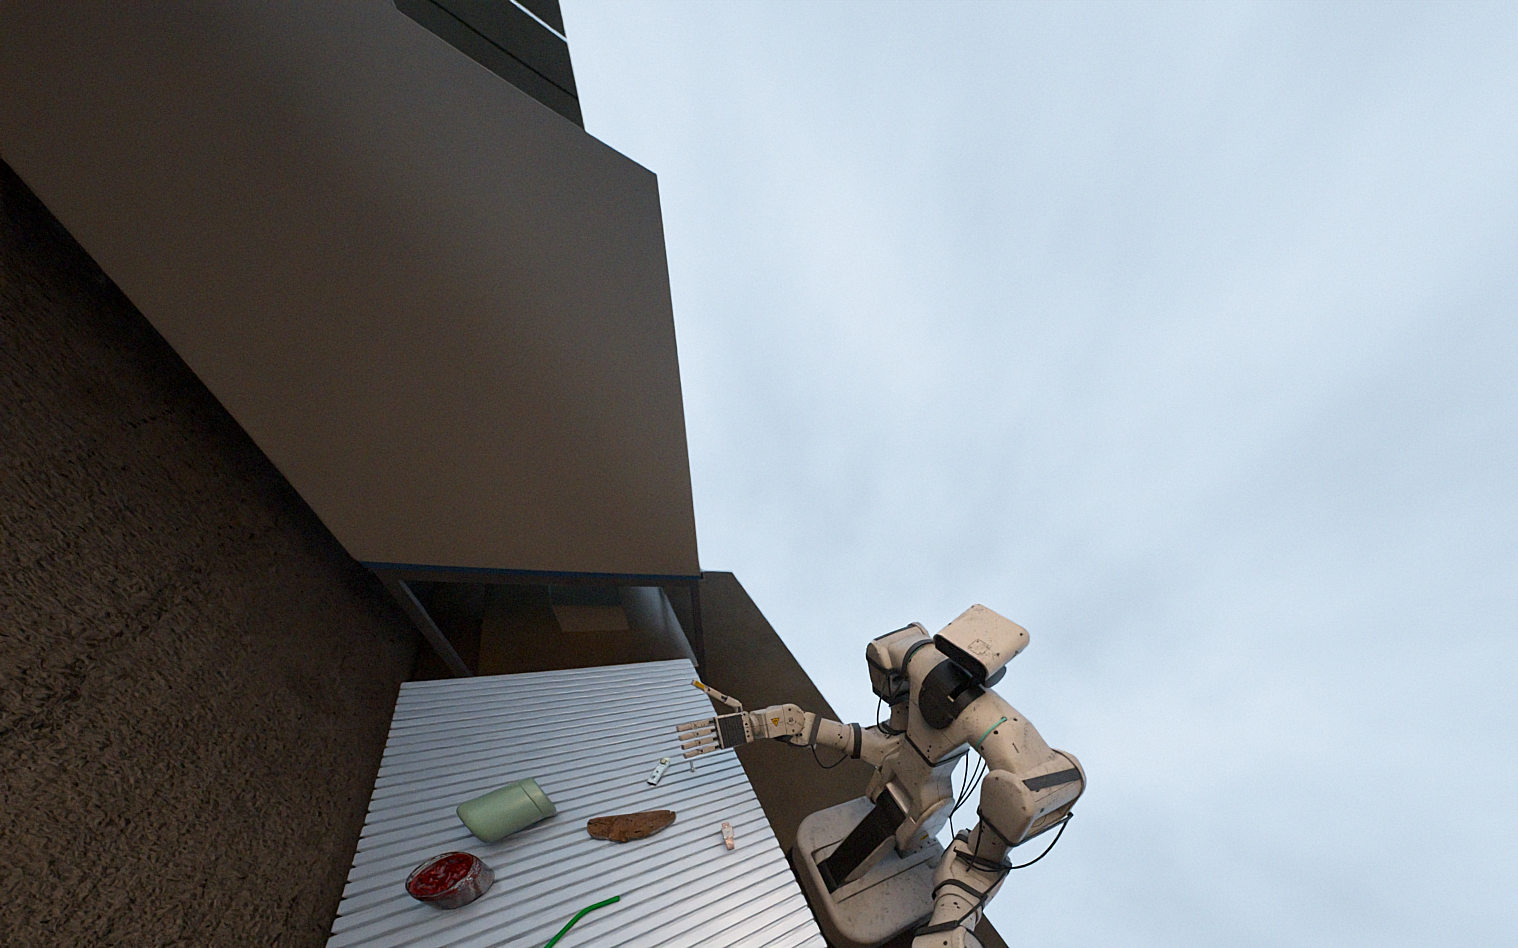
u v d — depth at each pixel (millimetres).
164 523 1069
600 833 766
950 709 651
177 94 769
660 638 2167
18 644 782
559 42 1764
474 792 787
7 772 729
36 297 1029
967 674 654
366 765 1416
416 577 1295
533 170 922
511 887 678
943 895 691
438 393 1056
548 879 709
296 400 986
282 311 911
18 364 938
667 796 874
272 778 1098
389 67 812
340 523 1140
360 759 1395
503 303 1009
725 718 787
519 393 1112
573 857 743
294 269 888
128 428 1076
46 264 1076
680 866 764
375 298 940
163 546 1046
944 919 620
